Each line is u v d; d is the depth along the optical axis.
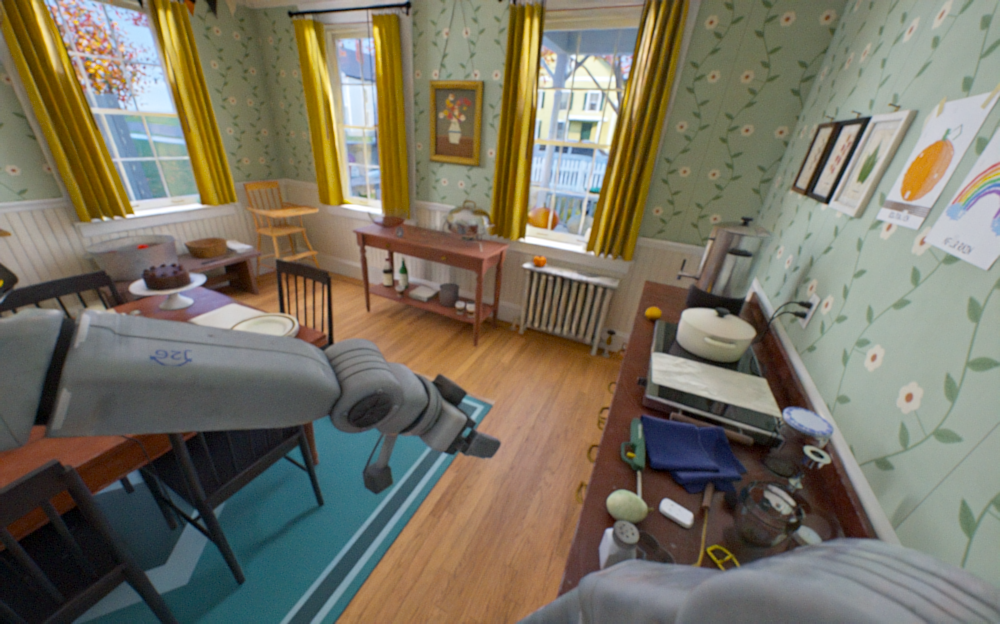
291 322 1.570
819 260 1.281
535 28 2.283
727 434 0.893
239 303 1.794
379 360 0.340
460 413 0.413
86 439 1.014
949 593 0.112
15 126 2.313
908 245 0.855
